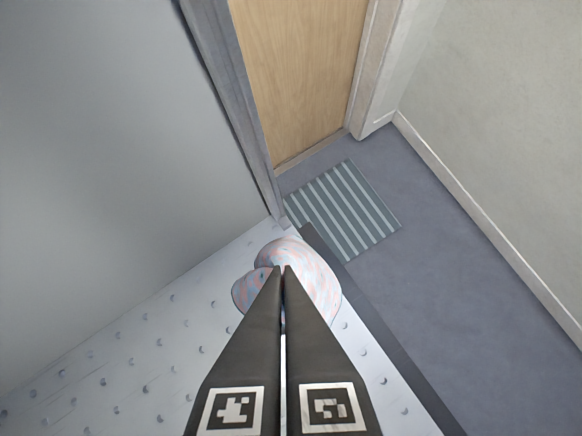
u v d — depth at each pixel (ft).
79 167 0.671
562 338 4.121
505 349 4.128
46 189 0.667
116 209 0.875
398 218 4.642
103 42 0.490
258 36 2.563
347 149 4.963
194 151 0.867
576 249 3.298
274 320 0.394
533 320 4.195
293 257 0.734
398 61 3.537
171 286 1.747
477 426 3.931
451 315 4.269
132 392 1.623
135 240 1.093
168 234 1.212
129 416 1.596
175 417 1.582
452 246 4.496
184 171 0.920
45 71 0.475
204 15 0.483
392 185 4.773
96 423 1.597
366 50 3.434
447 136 4.097
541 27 2.445
